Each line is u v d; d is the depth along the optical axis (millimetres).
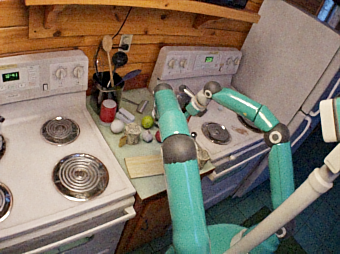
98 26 1118
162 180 1107
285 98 1681
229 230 942
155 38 1405
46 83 1056
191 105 979
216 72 1784
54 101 1162
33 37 955
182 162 586
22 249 794
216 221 2077
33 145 1008
